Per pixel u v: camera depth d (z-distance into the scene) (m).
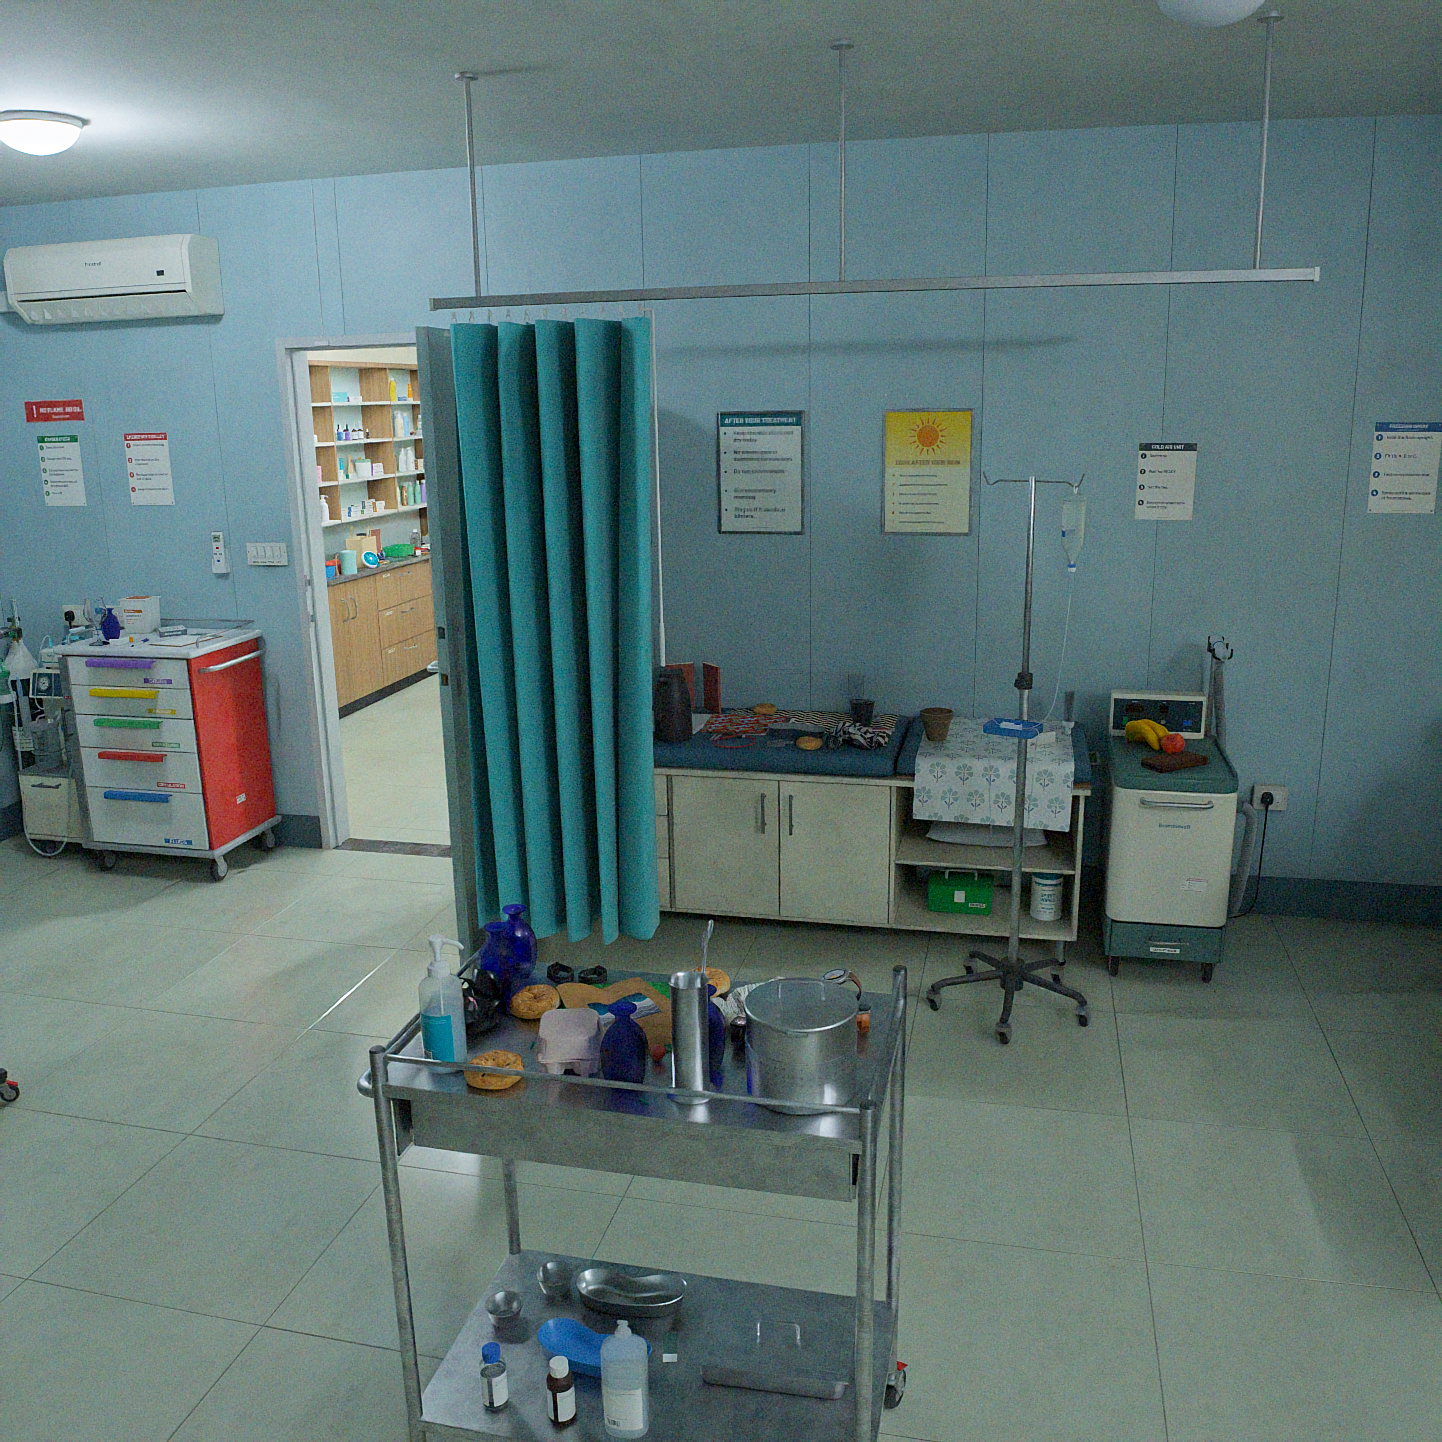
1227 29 2.967
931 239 4.299
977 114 3.892
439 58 3.138
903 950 4.349
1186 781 3.843
